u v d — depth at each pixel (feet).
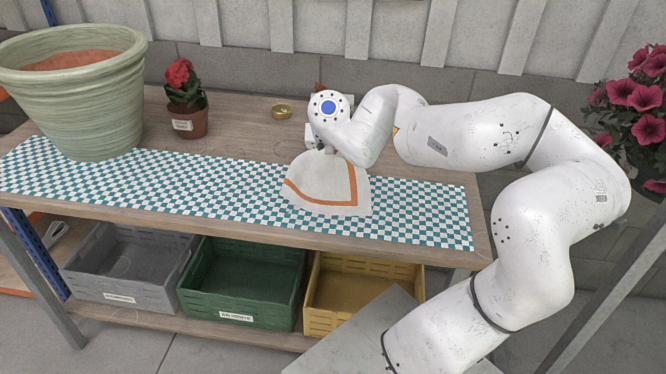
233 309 4.488
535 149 1.571
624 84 2.956
